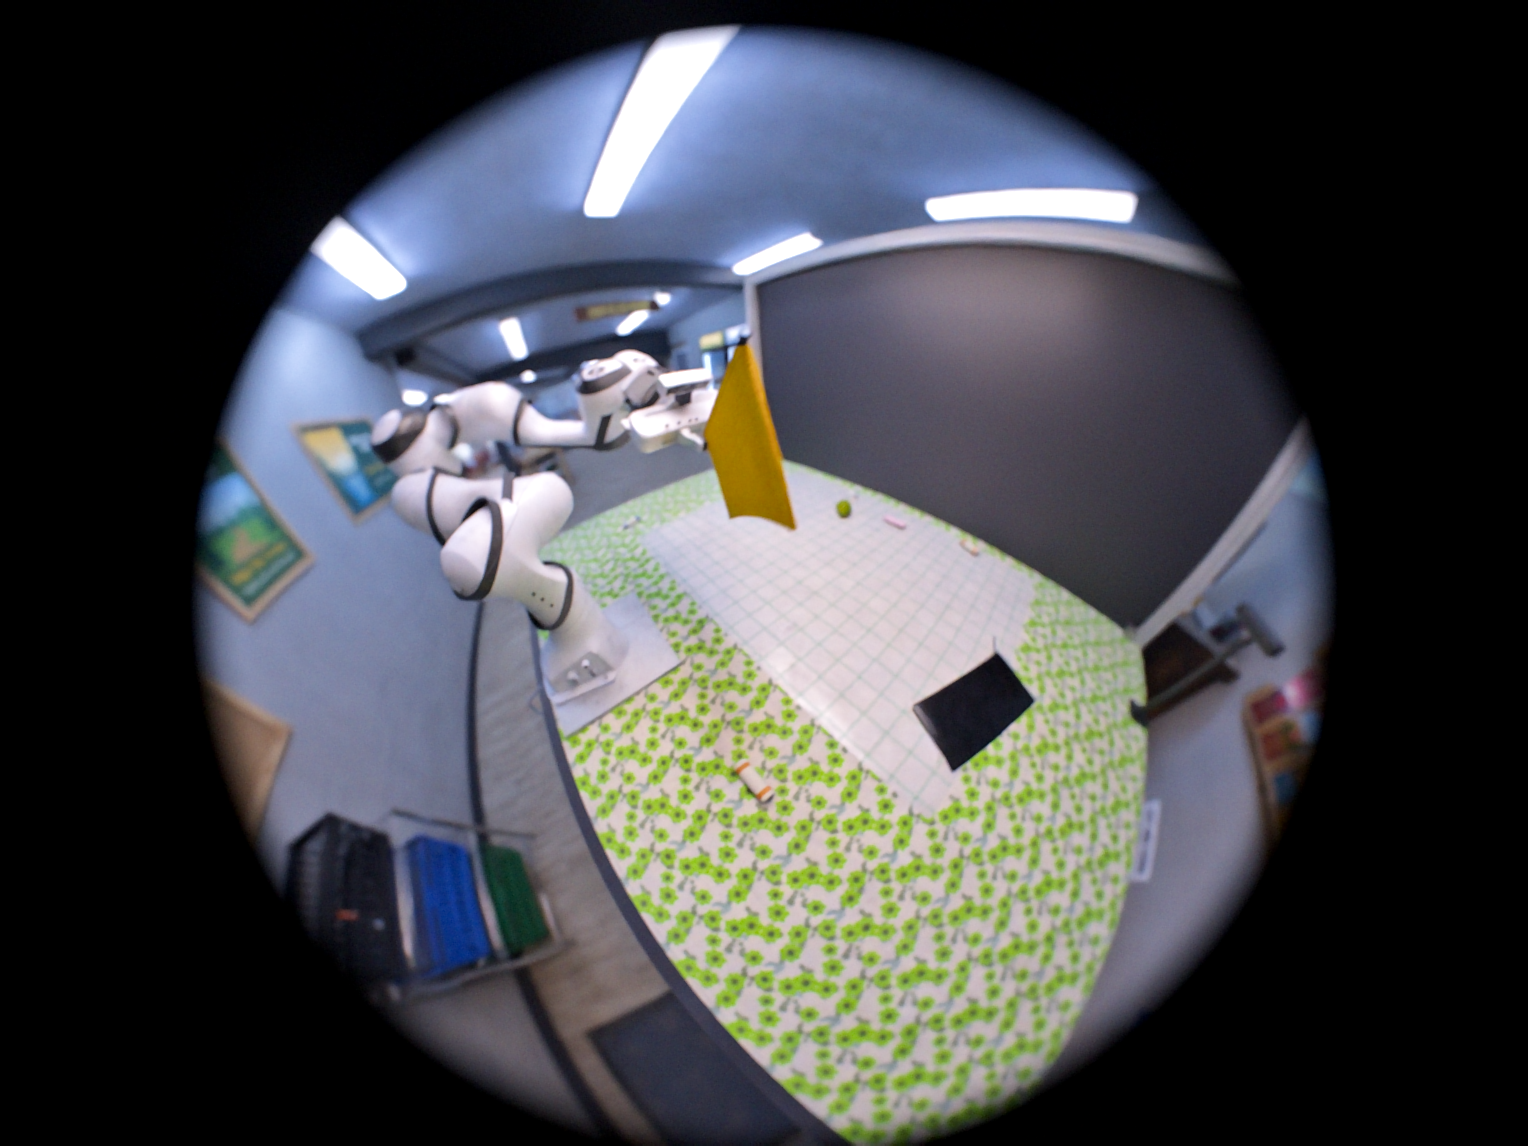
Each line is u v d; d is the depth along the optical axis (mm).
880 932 205
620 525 996
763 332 984
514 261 842
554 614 389
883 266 500
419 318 709
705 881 274
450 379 1986
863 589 672
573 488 3995
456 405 265
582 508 3270
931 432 758
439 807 596
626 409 429
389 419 179
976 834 276
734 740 434
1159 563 341
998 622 563
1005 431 571
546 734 1184
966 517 816
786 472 1264
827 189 744
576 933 534
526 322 2006
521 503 298
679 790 373
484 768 987
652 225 1015
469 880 386
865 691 482
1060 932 124
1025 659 481
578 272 1300
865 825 320
